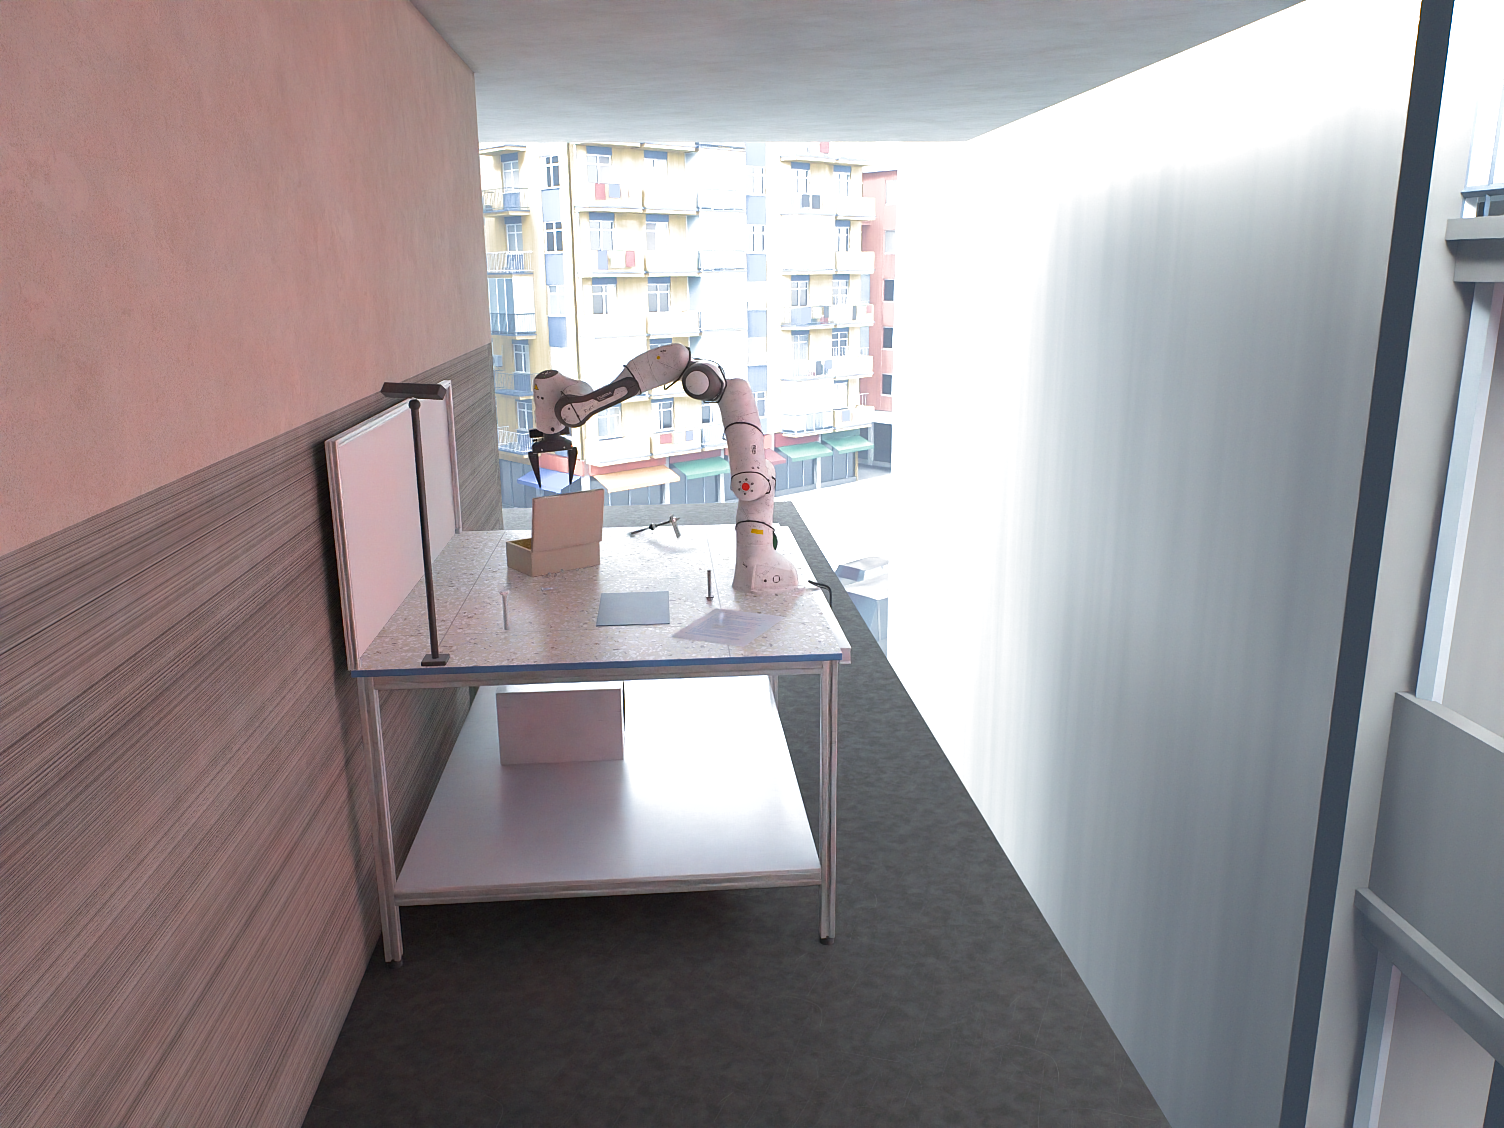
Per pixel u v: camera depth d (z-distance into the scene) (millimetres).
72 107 1581
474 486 4932
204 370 2016
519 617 3154
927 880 3366
